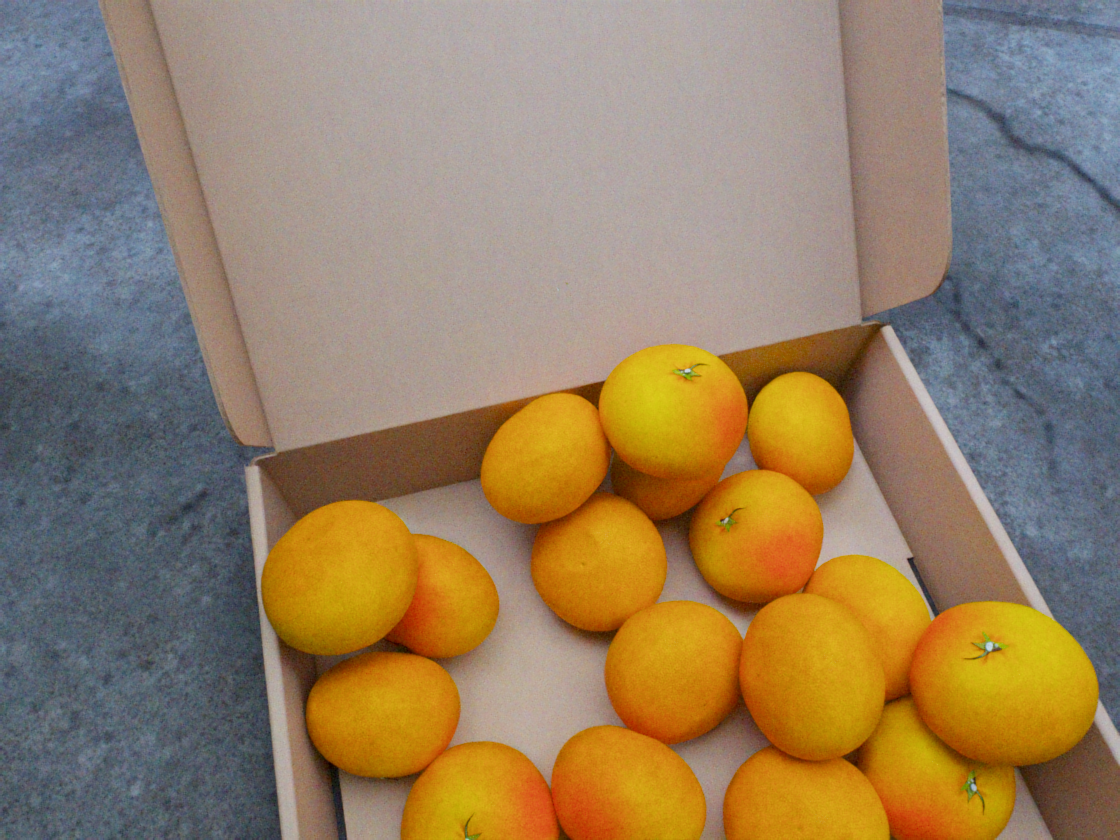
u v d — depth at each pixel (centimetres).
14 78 62.3
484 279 39.0
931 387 50.5
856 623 34.4
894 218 38.5
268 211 36.5
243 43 34.8
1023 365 51.3
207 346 30.8
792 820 34.0
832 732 32.7
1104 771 34.1
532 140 37.9
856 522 45.8
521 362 40.3
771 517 39.5
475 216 38.2
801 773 34.9
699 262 40.8
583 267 39.8
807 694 32.9
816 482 42.6
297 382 38.5
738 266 41.2
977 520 38.7
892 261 39.4
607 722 40.6
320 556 32.8
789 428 41.8
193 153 35.4
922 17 33.7
